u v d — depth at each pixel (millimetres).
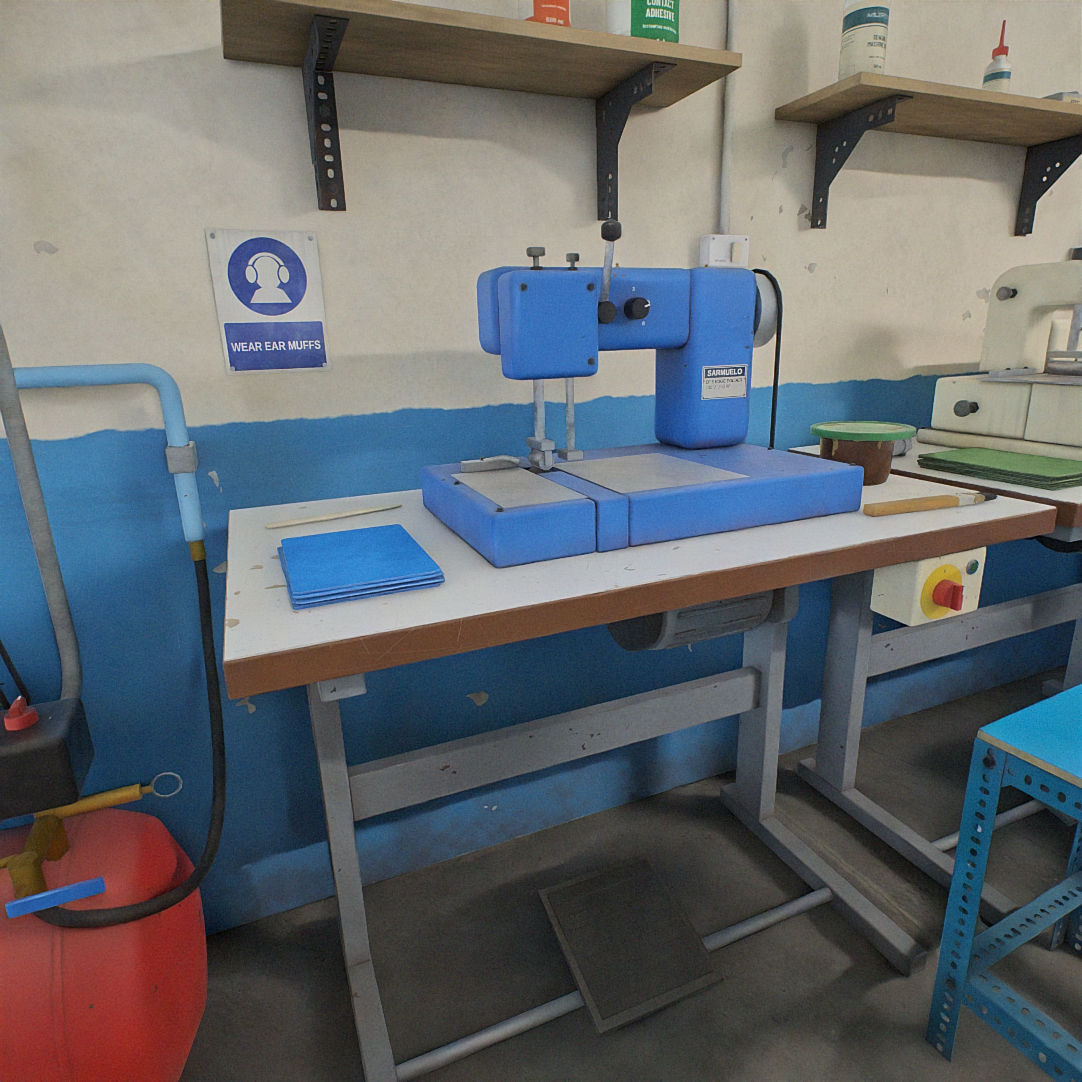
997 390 1265
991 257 1581
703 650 1534
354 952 1111
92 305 946
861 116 1224
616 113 1088
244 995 1128
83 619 1037
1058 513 945
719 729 1614
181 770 1150
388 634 585
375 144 1033
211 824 884
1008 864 1353
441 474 925
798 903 1219
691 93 1125
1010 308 1340
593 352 891
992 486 1030
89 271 936
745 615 1085
